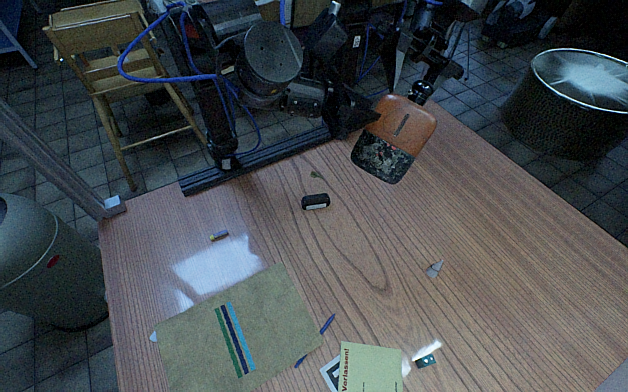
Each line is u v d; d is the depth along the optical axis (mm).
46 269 1017
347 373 593
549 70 1932
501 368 603
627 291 701
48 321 1200
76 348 1274
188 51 425
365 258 749
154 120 2197
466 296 692
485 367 604
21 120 577
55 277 1057
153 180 1846
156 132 2116
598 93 1779
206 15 319
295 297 686
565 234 794
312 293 694
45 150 618
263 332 641
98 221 809
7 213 926
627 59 2764
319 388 581
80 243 1173
